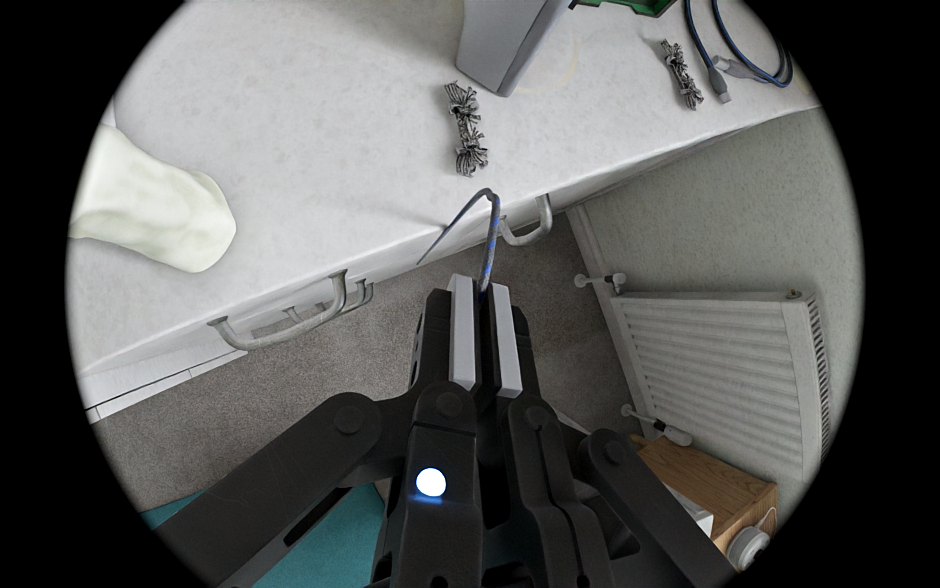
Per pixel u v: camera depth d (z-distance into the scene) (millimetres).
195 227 163
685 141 267
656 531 62
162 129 188
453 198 225
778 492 701
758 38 296
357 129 213
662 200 785
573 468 72
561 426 79
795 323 507
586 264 1175
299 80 206
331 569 978
